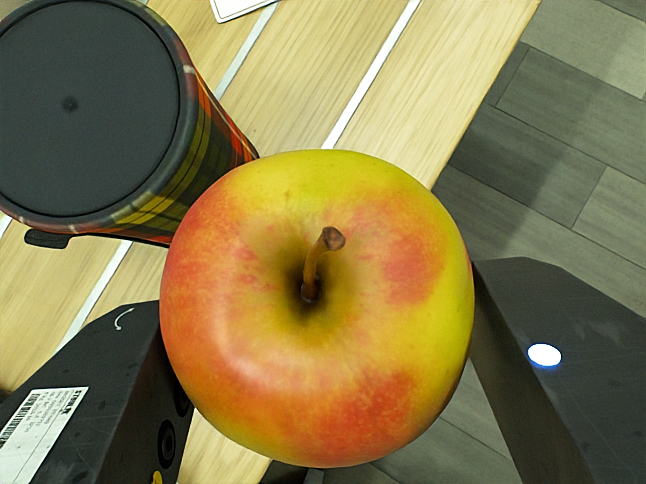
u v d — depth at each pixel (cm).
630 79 100.0
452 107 27.3
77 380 8.1
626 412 6.3
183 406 9.8
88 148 16.0
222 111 20.6
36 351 28.4
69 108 16.2
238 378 7.5
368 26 28.3
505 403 8.6
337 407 7.3
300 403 7.3
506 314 8.2
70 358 8.6
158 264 28.1
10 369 28.4
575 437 6.0
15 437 7.2
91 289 28.4
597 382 6.7
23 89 16.5
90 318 28.2
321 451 7.6
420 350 7.4
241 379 7.5
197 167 17.5
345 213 7.7
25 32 16.7
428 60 27.7
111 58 16.3
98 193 15.9
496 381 9.0
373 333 7.3
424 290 7.4
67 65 16.4
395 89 27.8
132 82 16.1
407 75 27.8
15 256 29.1
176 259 8.2
